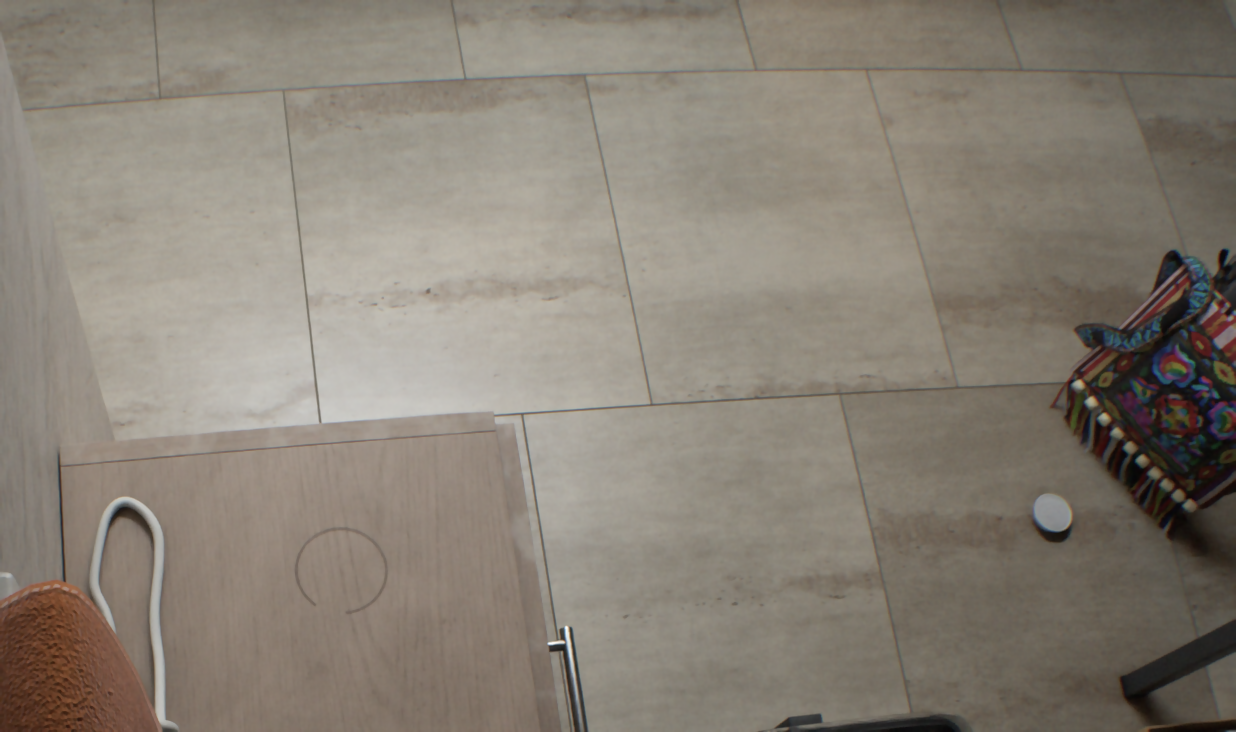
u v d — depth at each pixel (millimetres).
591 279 1940
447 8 2062
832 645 1805
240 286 1918
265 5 2053
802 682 1790
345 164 1978
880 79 2059
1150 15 2128
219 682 933
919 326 1940
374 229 1950
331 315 1910
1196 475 1751
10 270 827
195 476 972
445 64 2033
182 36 2033
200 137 1983
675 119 2021
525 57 2042
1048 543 1857
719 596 1818
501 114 2011
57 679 464
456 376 1891
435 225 1955
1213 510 1881
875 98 2049
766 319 1933
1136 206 2018
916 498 1867
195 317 1903
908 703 1789
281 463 977
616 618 1805
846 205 1991
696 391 1898
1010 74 2075
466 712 933
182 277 1919
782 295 1945
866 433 1891
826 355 1921
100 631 499
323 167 1976
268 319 1906
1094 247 1992
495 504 974
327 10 2054
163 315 1902
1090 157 2038
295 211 1954
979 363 1928
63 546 968
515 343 1908
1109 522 1869
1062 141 2044
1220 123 2073
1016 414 1909
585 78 2037
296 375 1884
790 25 2080
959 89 2061
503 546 966
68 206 1946
